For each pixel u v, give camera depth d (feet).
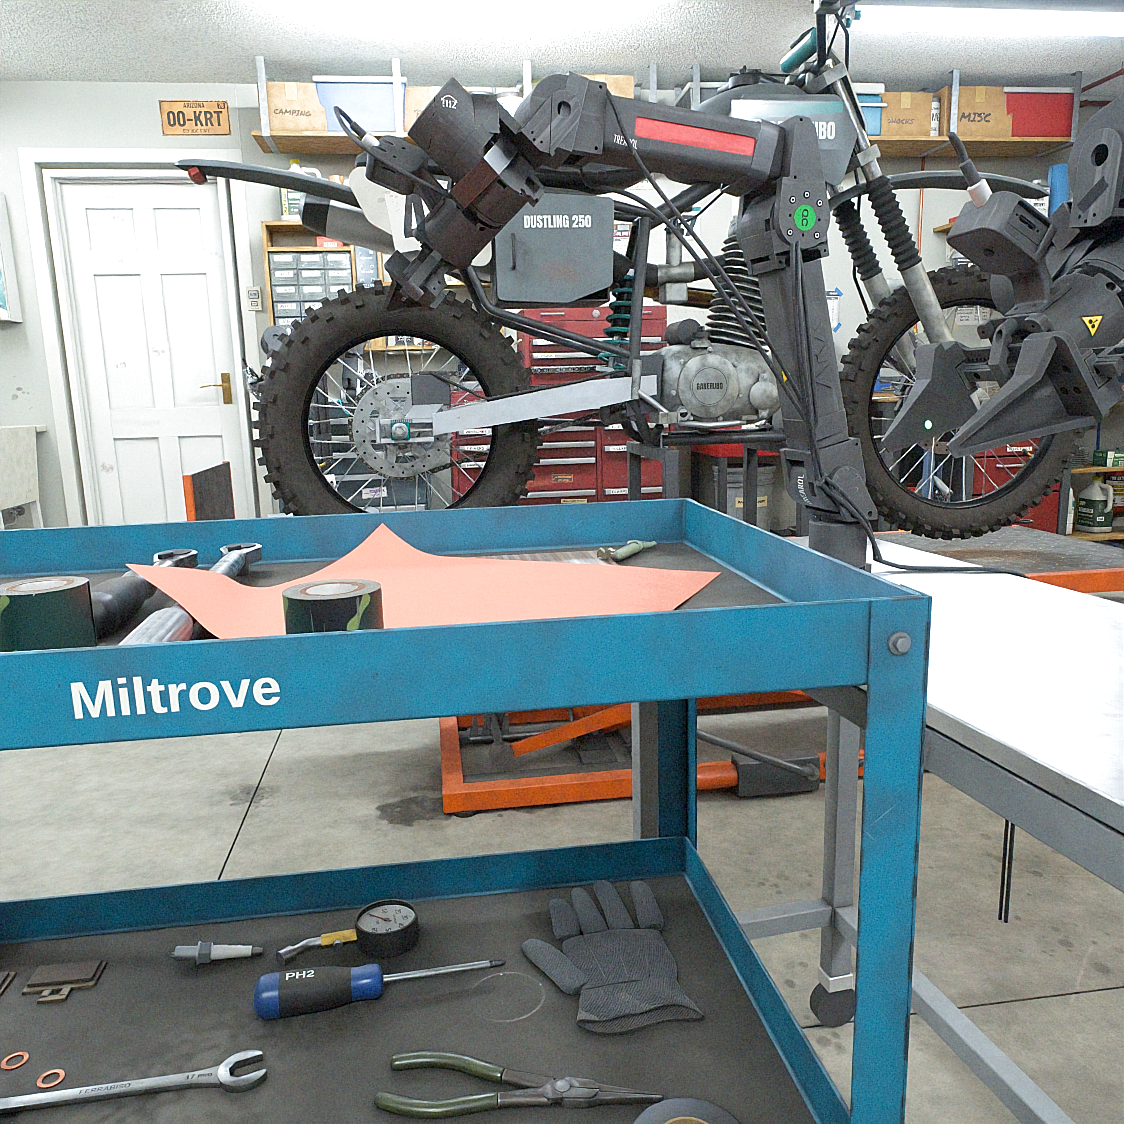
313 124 13.020
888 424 14.033
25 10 11.013
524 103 2.671
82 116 13.588
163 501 15.095
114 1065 2.262
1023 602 2.807
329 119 13.050
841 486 3.103
